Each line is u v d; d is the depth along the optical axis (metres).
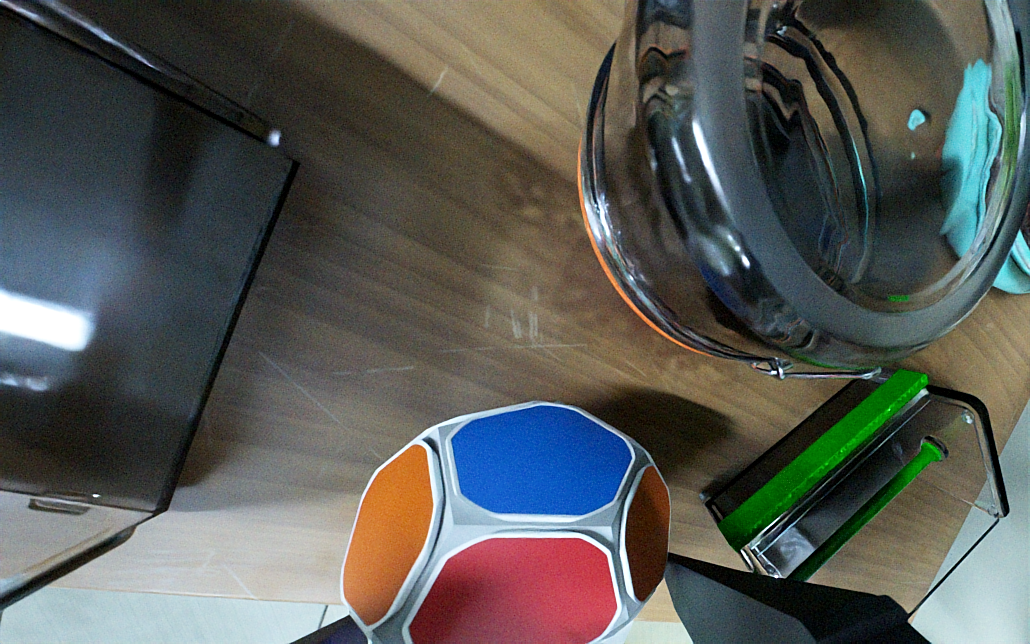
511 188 0.111
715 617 0.105
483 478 0.082
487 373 0.123
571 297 0.127
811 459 0.153
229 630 0.631
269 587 0.112
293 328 0.099
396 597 0.074
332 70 0.089
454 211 0.107
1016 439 0.312
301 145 0.090
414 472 0.083
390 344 0.109
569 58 0.109
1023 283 0.186
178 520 0.099
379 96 0.094
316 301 0.099
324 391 0.105
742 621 0.094
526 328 0.124
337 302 0.101
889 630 0.086
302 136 0.090
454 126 0.102
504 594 0.081
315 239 0.096
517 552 0.080
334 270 0.099
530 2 0.101
